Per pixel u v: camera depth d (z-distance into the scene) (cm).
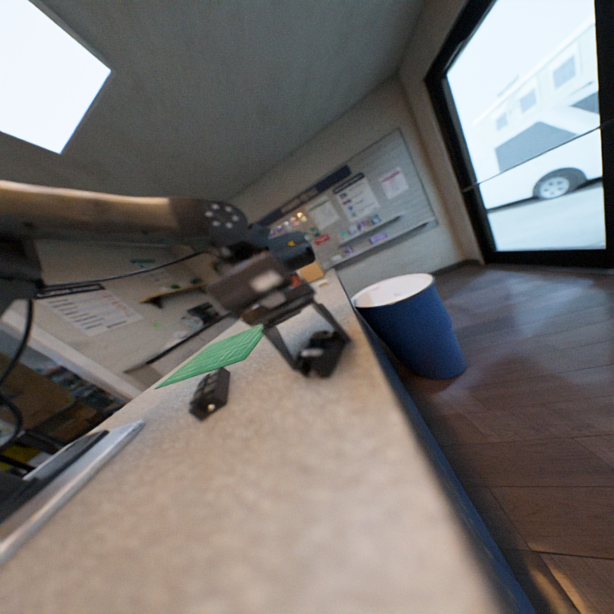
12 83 63.2
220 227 19.4
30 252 19.1
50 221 15.7
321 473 9.5
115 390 128.9
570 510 43.4
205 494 11.4
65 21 59.2
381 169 173.8
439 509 6.6
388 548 6.4
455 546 5.8
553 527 42.4
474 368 87.6
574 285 107.6
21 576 11.9
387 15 101.6
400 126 158.6
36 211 15.1
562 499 45.2
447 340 78.6
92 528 12.9
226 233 19.7
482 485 53.0
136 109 89.7
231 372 28.9
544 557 39.8
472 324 115.8
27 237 17.4
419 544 6.1
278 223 211.7
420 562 5.8
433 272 216.8
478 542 6.9
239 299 12.8
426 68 123.4
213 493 11.2
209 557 8.4
